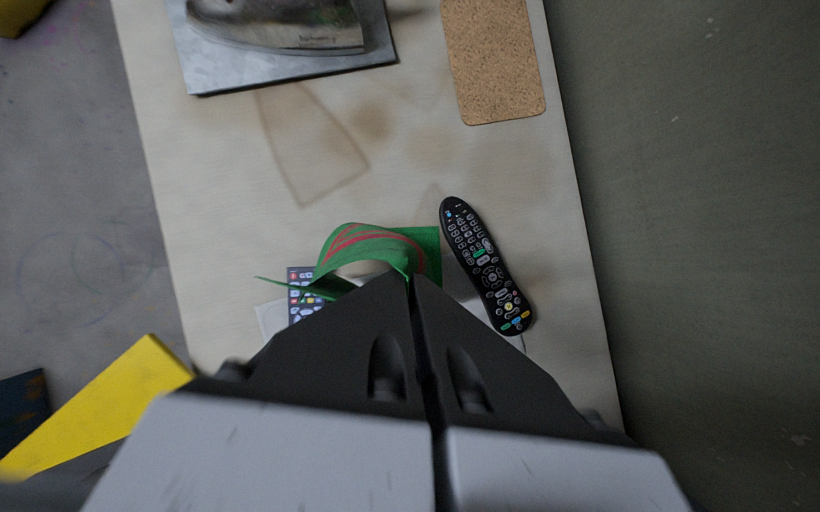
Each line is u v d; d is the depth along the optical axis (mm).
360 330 70
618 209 401
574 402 444
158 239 1126
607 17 361
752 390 292
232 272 394
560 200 442
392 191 416
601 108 395
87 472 350
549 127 440
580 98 426
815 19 209
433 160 422
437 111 423
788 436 271
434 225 422
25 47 1080
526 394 63
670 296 354
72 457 357
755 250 268
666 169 329
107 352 1107
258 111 398
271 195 399
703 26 272
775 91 235
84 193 1100
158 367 367
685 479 384
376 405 51
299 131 403
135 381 365
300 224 403
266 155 399
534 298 438
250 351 396
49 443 355
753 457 303
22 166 1079
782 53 228
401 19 418
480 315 428
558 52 449
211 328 391
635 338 416
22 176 1079
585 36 397
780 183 243
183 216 388
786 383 265
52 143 1089
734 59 255
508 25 431
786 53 226
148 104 384
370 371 62
